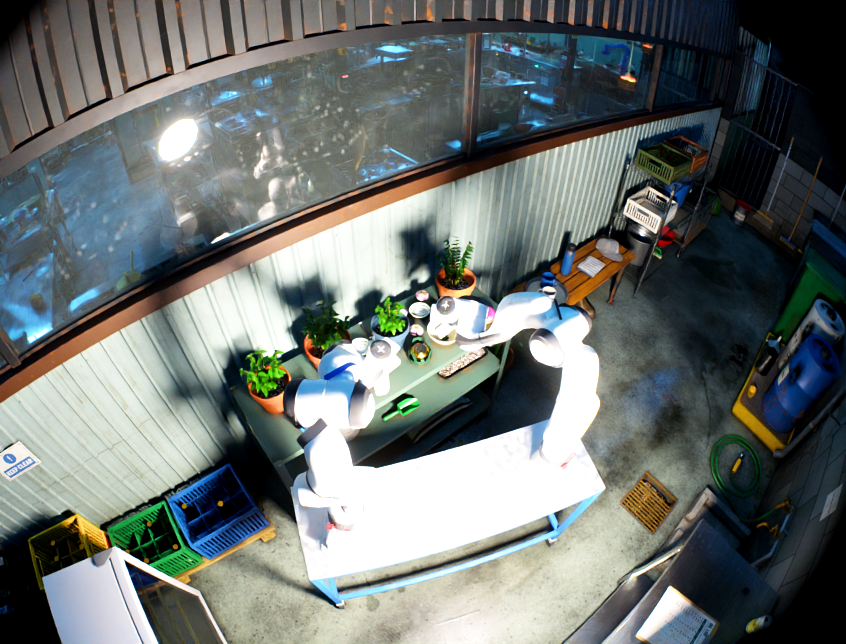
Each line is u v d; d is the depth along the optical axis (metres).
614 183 3.012
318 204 1.636
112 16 0.745
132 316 1.328
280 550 2.075
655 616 1.043
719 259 3.768
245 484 2.231
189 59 0.991
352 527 1.332
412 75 4.694
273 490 2.323
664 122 2.980
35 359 1.140
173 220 4.337
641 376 2.796
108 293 2.103
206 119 5.863
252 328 1.759
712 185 4.430
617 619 1.532
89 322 1.256
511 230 2.500
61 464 1.431
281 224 1.582
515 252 2.674
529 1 1.503
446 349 1.923
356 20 1.214
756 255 3.865
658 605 1.069
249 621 1.778
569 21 1.723
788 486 1.688
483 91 4.643
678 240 3.659
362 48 6.235
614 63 6.879
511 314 1.287
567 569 1.944
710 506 2.008
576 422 1.253
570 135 2.242
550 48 7.797
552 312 1.217
